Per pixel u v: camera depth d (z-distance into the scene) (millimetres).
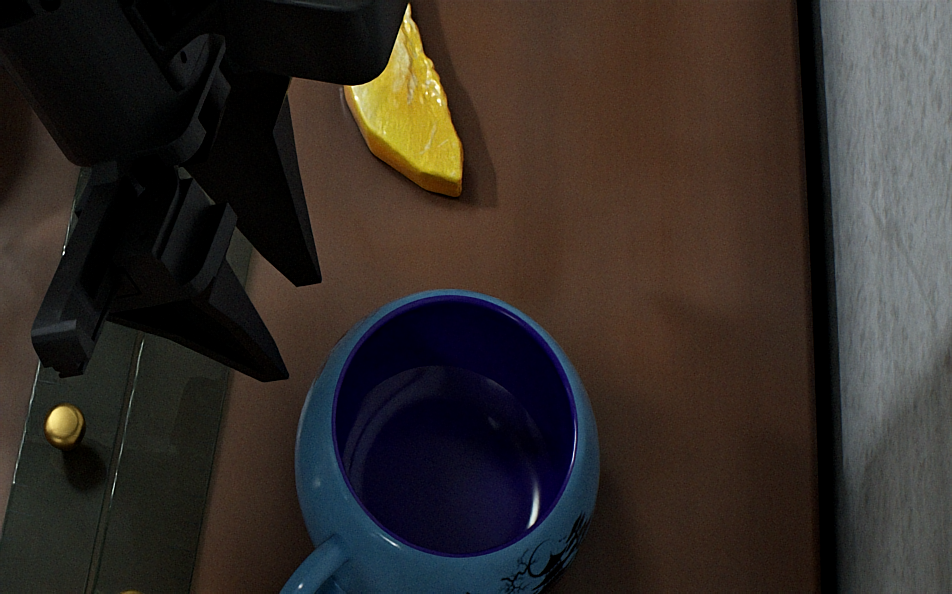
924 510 623
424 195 774
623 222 762
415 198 774
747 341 740
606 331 747
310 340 756
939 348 616
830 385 758
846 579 716
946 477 601
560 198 768
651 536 716
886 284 684
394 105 772
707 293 748
